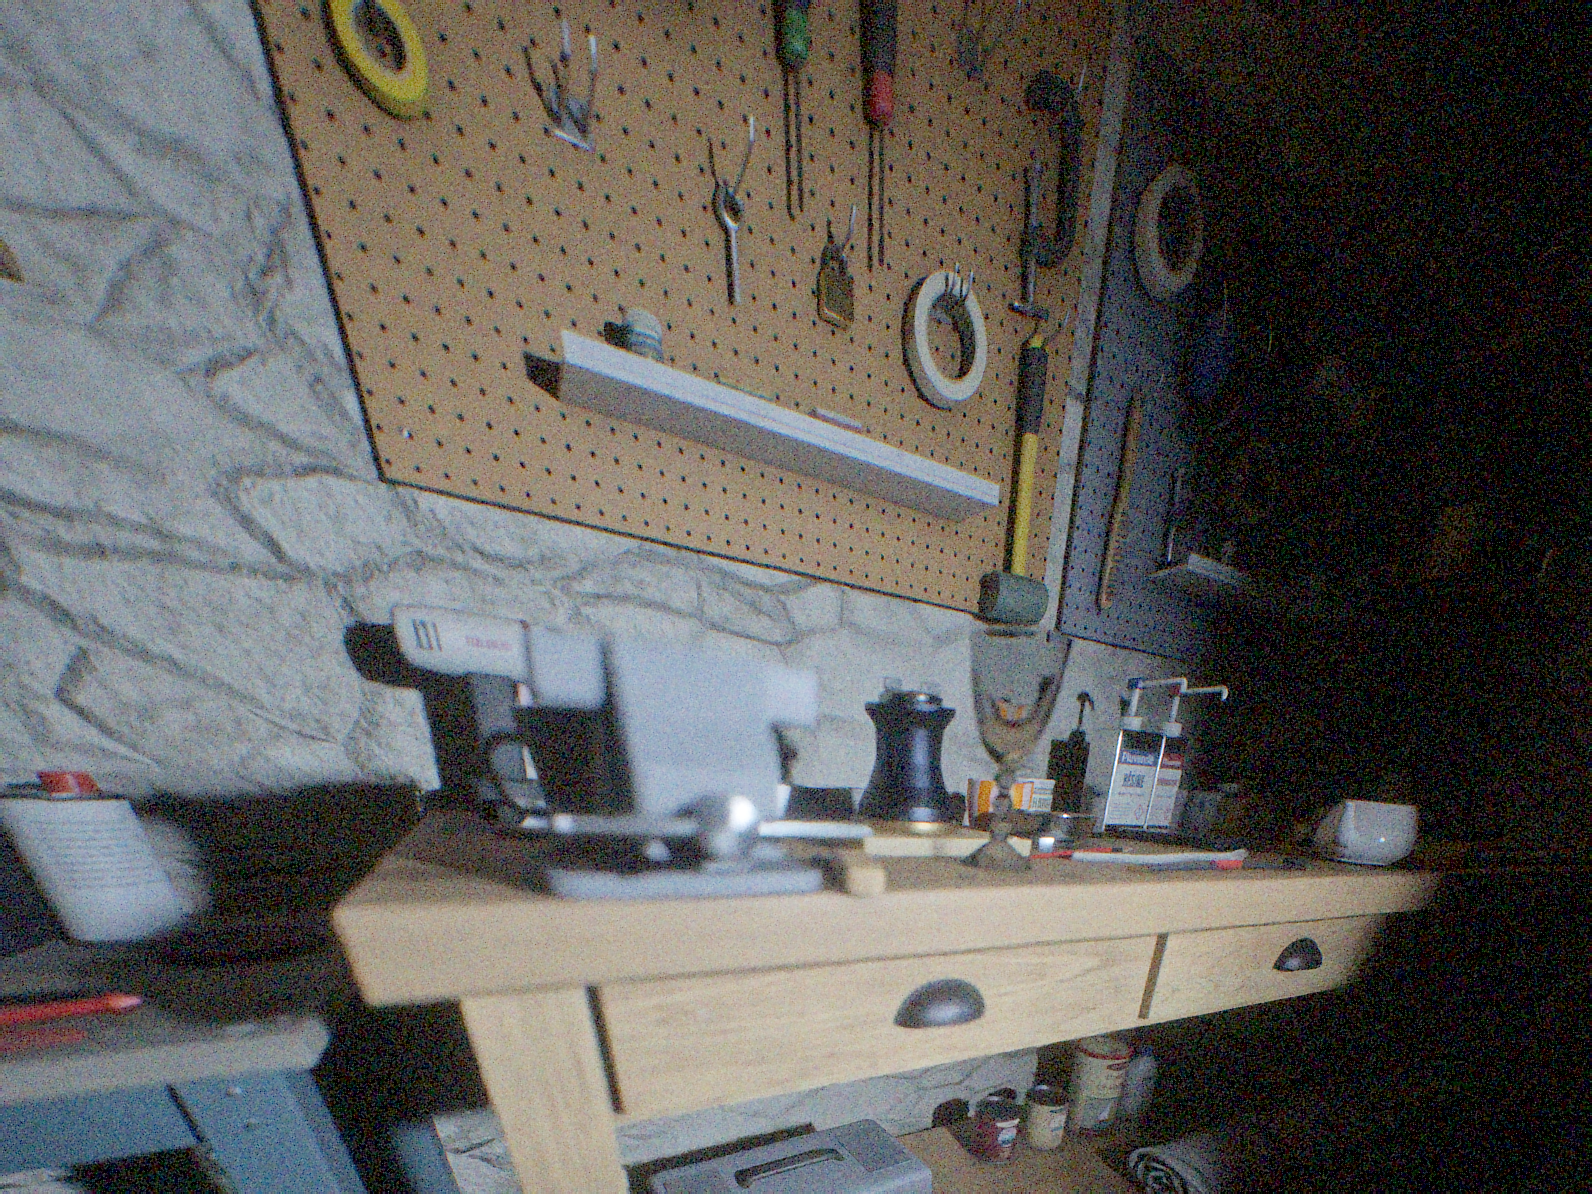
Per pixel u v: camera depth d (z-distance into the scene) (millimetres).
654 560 804
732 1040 499
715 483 783
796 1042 530
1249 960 819
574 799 461
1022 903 517
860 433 761
